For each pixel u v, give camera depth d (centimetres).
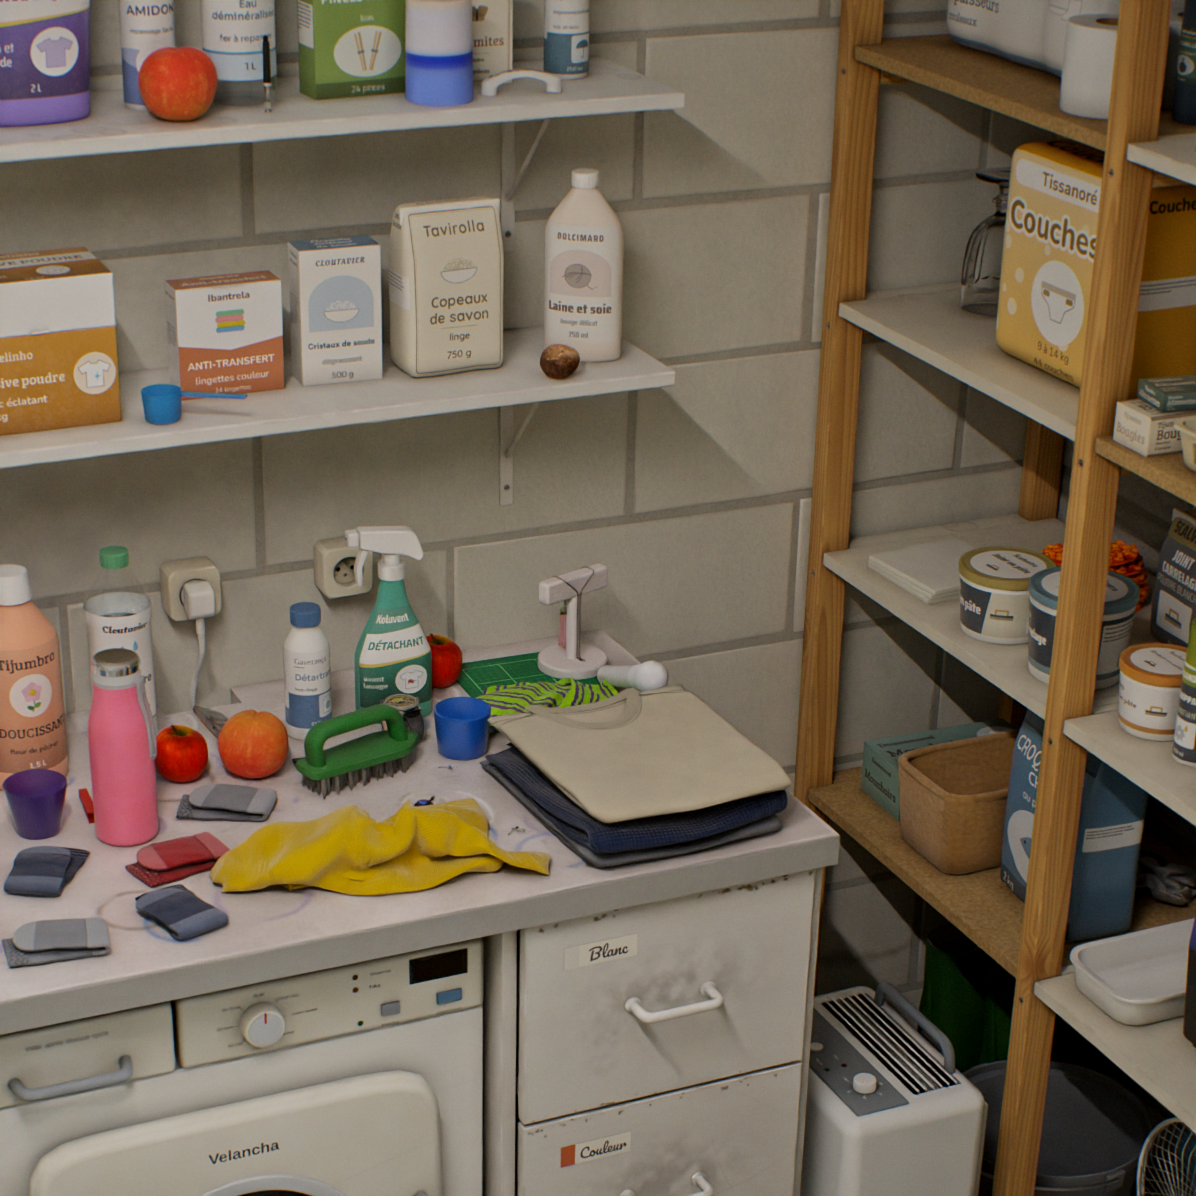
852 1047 331.1
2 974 264.3
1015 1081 328.9
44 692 297.0
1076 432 291.9
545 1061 293.0
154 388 289.9
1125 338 285.4
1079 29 282.6
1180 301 294.3
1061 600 300.6
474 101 287.5
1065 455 363.1
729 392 341.2
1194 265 293.0
